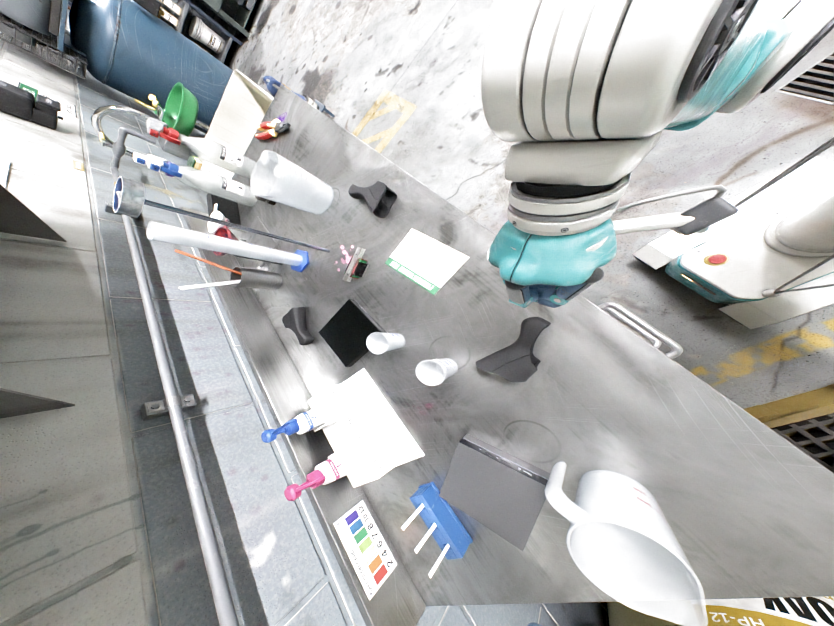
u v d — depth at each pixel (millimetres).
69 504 340
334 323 600
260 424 558
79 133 1015
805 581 243
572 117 102
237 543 401
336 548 451
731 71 154
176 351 575
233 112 1224
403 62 1690
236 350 668
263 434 445
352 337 565
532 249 167
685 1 67
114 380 472
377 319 551
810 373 773
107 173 923
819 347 766
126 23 1218
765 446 259
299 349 701
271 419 580
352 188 566
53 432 380
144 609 313
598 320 339
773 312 733
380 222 557
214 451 474
